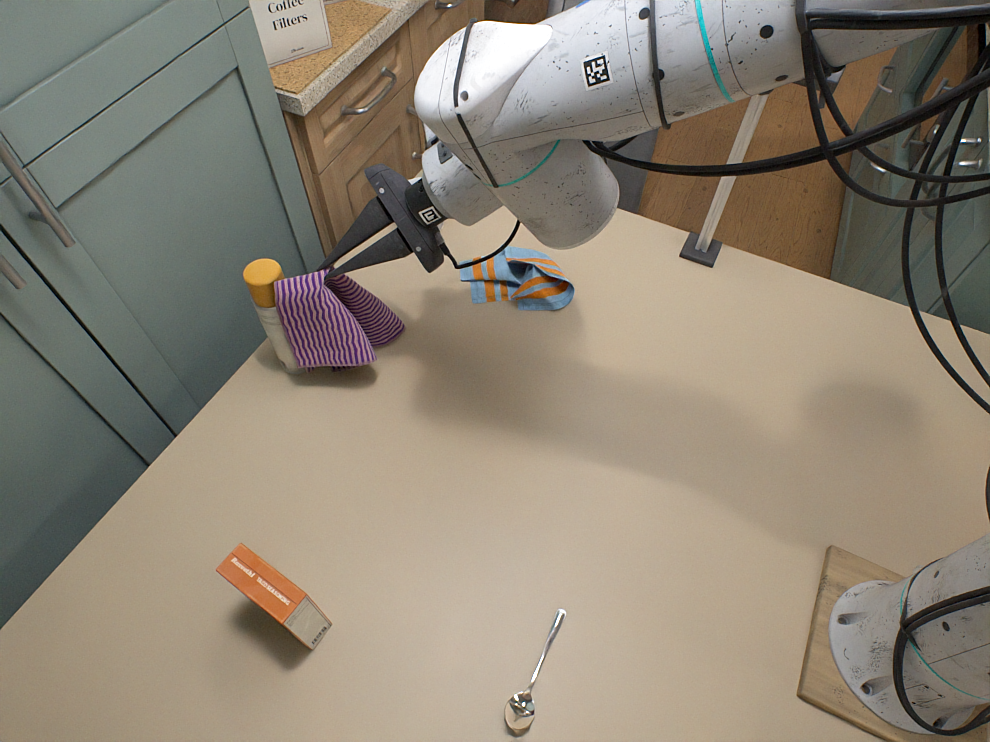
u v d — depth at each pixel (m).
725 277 1.064
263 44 1.044
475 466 0.854
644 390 0.929
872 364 0.964
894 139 1.774
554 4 1.587
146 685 0.693
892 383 0.944
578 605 0.751
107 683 0.693
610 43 0.432
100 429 0.936
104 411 0.922
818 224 2.223
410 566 0.774
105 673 0.699
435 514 0.813
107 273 0.853
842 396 0.929
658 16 0.412
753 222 2.223
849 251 1.815
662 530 0.806
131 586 0.754
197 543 0.786
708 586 0.766
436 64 0.517
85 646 0.715
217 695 0.689
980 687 0.560
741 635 0.734
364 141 1.304
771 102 2.657
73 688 0.690
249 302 1.162
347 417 0.894
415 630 0.731
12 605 0.896
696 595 0.760
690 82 0.425
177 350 1.030
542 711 0.685
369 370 0.942
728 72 0.413
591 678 0.705
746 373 0.950
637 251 1.096
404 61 1.341
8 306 0.734
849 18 0.353
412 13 1.262
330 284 0.840
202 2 0.837
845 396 0.929
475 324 0.996
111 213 0.827
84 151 0.755
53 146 0.721
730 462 0.864
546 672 0.708
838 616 0.724
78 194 0.775
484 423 0.892
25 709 0.677
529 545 0.792
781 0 0.375
